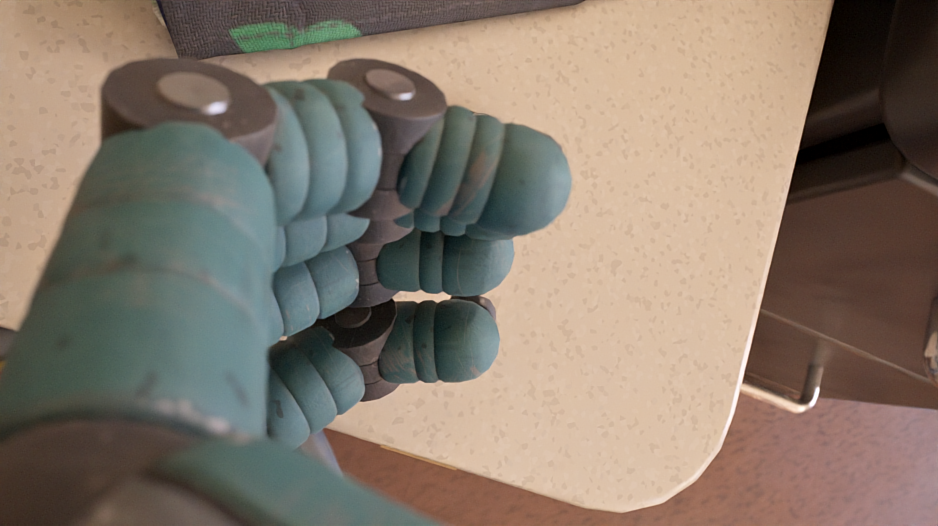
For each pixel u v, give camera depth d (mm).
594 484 151
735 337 165
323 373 109
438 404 143
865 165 203
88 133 129
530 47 157
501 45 155
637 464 155
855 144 230
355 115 66
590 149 159
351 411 138
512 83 155
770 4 178
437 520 902
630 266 159
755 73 175
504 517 928
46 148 127
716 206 167
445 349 112
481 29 154
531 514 939
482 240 104
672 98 167
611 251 158
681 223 164
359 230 90
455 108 74
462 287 106
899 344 346
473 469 145
